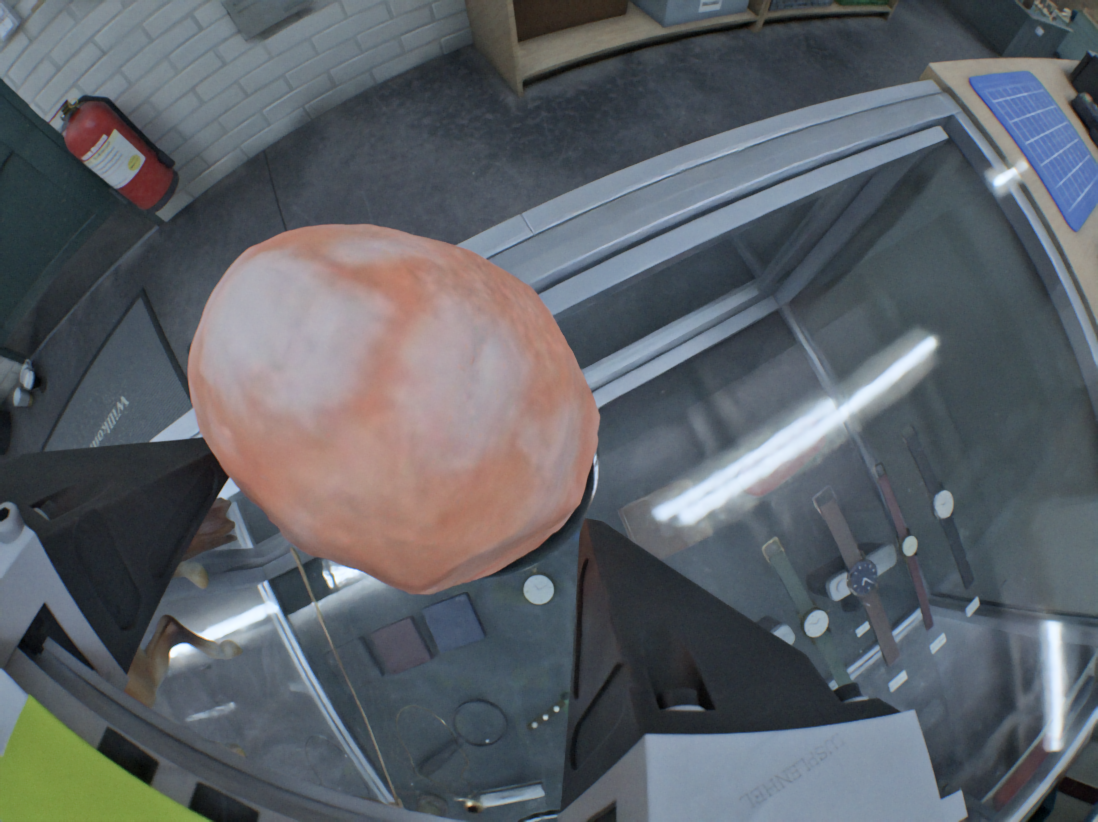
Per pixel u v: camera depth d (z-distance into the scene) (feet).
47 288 3.796
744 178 0.830
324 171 4.399
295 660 2.210
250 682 3.480
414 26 4.074
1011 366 1.179
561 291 0.836
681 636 0.220
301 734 3.374
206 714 3.412
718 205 0.855
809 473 2.301
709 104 4.329
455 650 2.234
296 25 3.329
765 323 2.462
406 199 4.253
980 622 1.559
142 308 4.259
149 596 0.229
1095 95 0.775
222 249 4.314
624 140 4.263
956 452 1.645
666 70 4.448
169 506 0.254
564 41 4.246
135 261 4.421
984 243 1.095
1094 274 0.727
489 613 2.264
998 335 1.197
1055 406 1.002
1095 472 0.841
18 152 2.175
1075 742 0.475
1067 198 0.767
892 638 1.355
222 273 4.254
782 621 2.166
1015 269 1.004
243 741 3.355
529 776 2.077
